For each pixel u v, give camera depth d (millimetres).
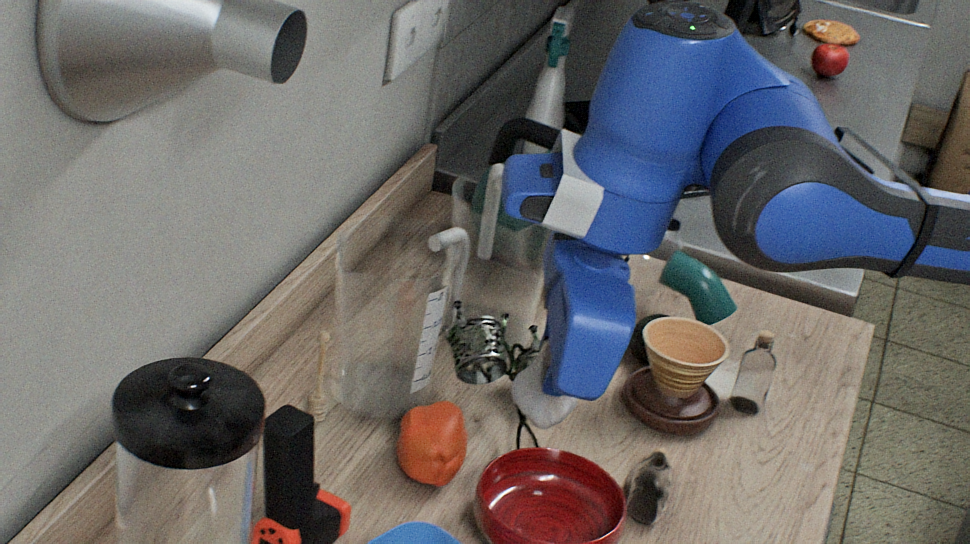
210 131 1325
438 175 1986
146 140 1213
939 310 3687
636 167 996
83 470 1288
